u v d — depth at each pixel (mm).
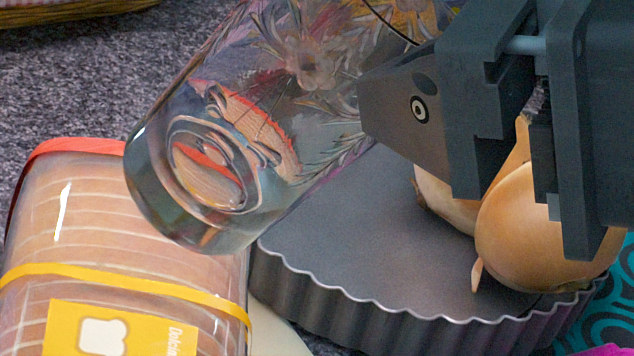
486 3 431
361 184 980
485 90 414
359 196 970
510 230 873
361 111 466
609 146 432
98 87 1003
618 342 918
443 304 905
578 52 415
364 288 901
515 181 884
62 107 978
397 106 448
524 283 885
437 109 430
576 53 413
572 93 416
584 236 436
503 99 417
